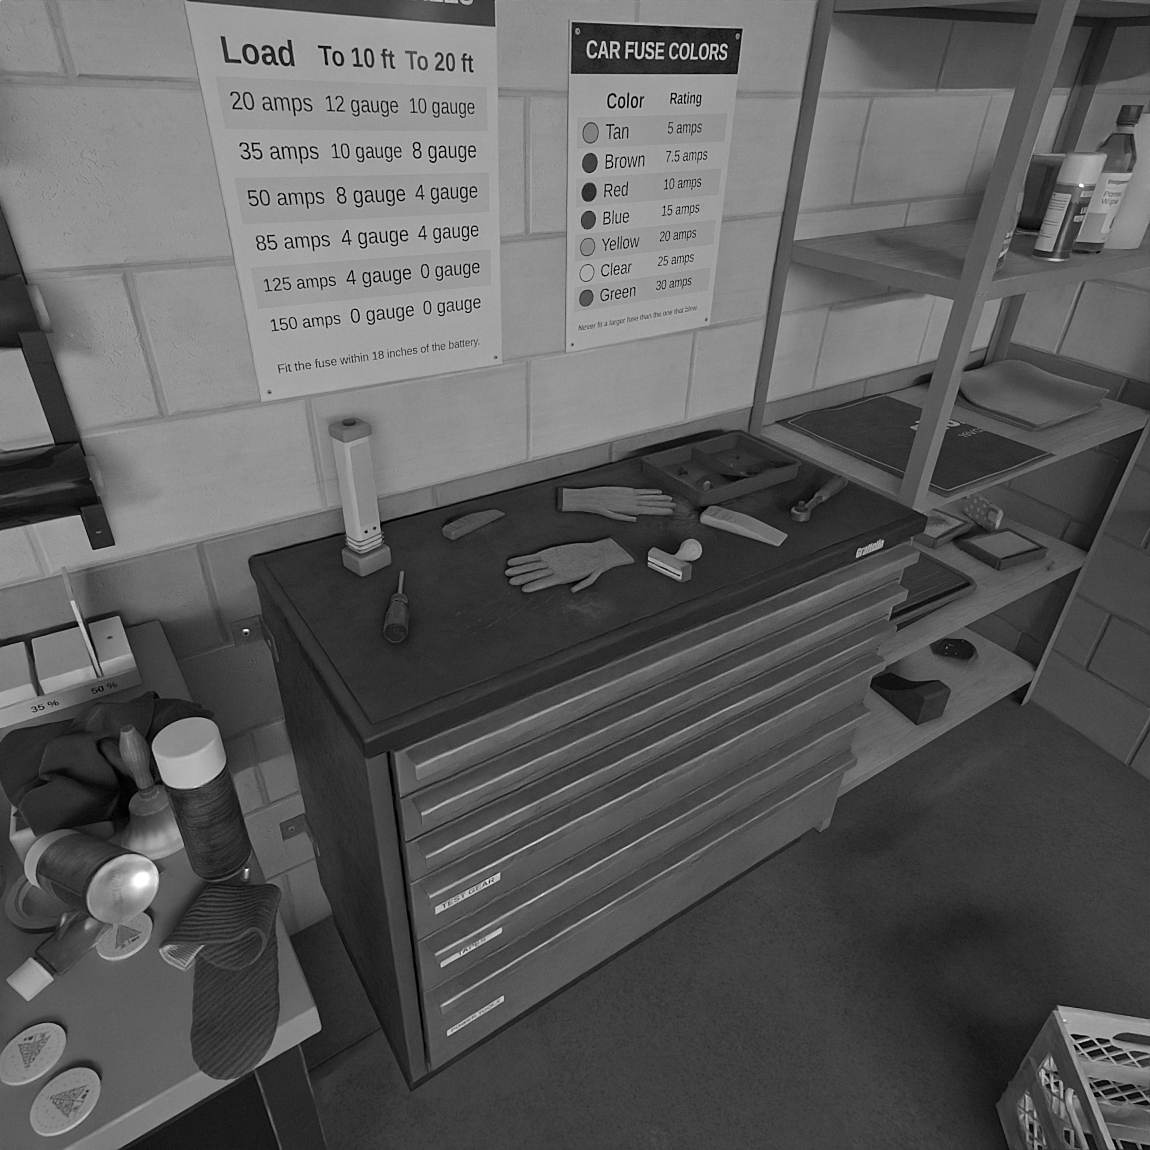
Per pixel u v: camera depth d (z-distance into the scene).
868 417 1.962
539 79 1.241
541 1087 1.559
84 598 1.216
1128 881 2.002
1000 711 2.516
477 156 1.235
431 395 1.382
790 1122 1.522
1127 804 2.212
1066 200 1.483
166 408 1.157
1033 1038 1.671
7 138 0.936
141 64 0.971
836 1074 1.596
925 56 1.665
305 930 1.821
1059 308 2.211
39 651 1.133
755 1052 1.625
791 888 1.948
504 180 1.281
